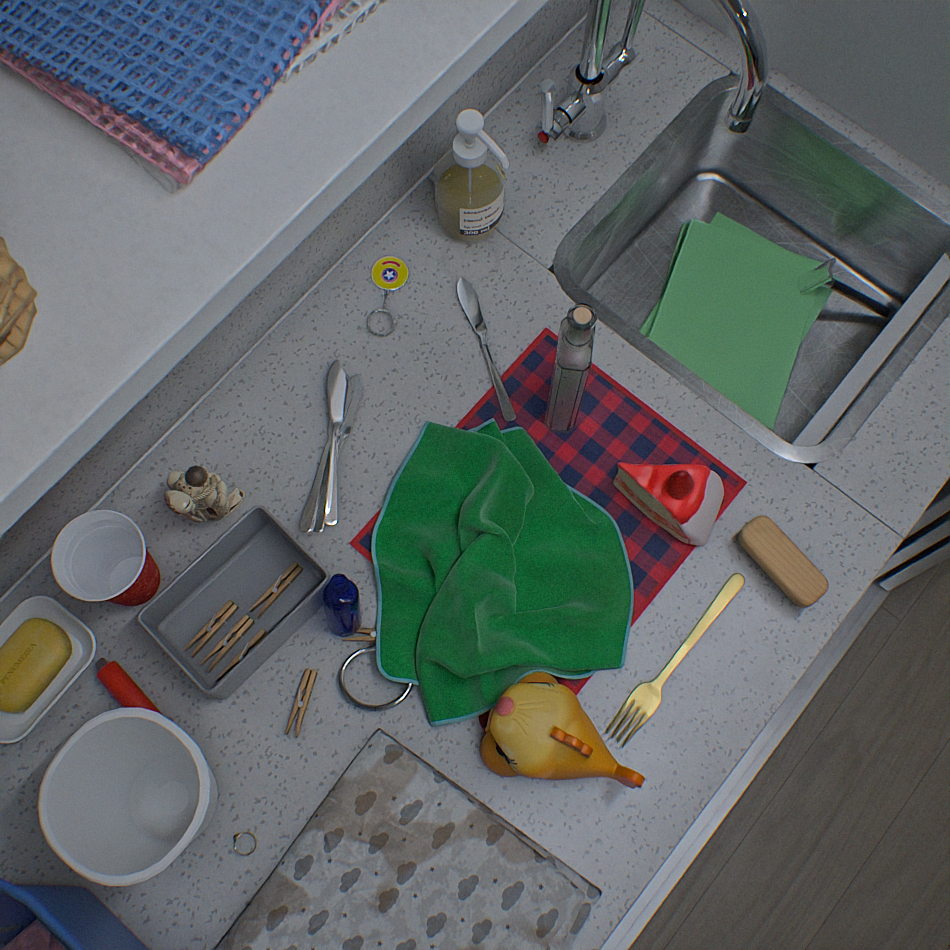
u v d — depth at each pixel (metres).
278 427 1.074
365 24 0.486
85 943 0.795
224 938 0.912
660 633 1.016
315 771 0.972
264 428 1.073
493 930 0.926
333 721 0.986
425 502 1.041
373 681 0.998
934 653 1.927
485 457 1.037
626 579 1.024
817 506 1.057
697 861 1.812
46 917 0.766
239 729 0.983
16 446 0.422
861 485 1.065
